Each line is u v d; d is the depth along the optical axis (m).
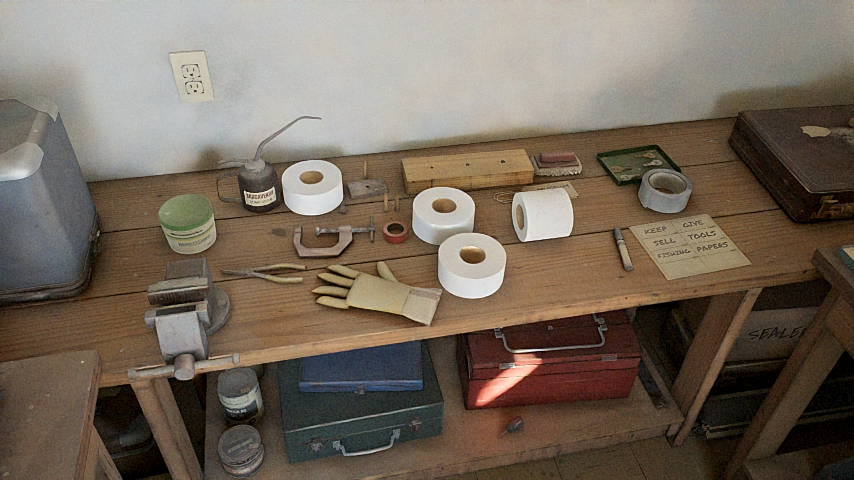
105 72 1.418
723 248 1.456
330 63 1.513
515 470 1.892
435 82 1.601
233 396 1.709
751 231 1.503
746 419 1.914
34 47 1.355
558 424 1.831
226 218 1.491
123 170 1.578
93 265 1.370
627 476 1.887
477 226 1.491
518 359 1.739
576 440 1.809
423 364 1.788
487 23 1.530
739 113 1.694
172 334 1.114
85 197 1.356
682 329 2.095
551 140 1.751
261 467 1.716
